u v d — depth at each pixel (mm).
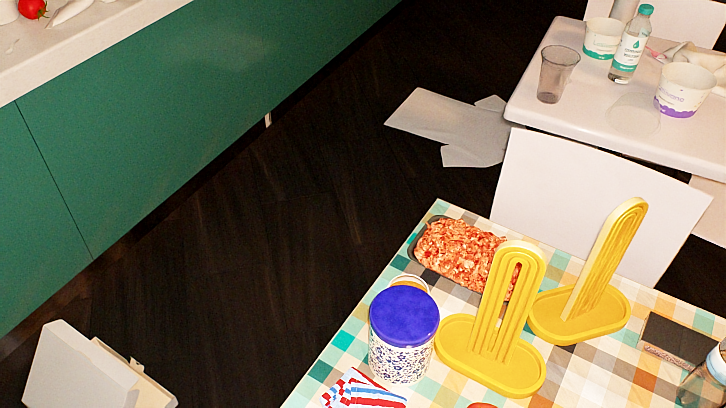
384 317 803
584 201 1320
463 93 2818
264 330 1822
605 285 924
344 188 2307
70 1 1527
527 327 954
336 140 2530
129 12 1512
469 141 2536
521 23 3360
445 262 989
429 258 1002
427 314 809
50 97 1520
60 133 1589
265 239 2100
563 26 1726
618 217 776
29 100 1470
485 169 2409
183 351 1762
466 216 1138
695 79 1415
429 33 3251
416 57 3057
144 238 2092
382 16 3169
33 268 1678
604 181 1280
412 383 867
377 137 2551
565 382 883
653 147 1313
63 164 1637
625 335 946
